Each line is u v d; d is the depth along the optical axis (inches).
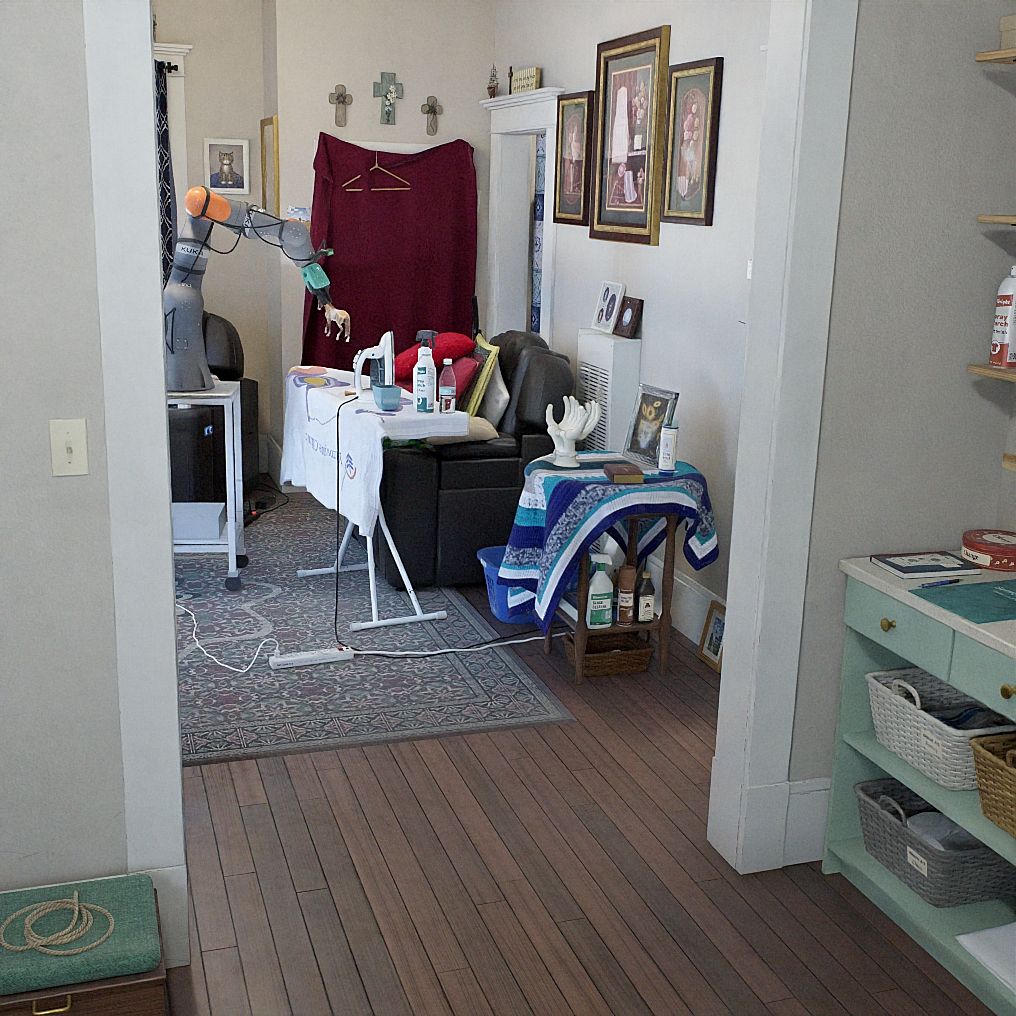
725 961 113.79
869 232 116.19
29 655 100.95
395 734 158.57
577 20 228.74
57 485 98.44
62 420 97.17
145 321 96.81
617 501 170.84
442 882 125.44
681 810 141.58
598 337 214.04
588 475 174.06
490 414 218.95
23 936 94.28
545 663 184.65
